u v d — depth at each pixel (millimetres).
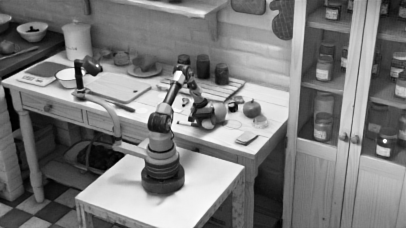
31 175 3438
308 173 2744
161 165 2268
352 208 2697
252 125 2701
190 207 2236
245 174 2594
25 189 3669
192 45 3184
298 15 2413
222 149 2564
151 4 2850
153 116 2232
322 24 2411
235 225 2603
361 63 2366
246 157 2548
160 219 2177
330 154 2629
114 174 2436
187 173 2435
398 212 2584
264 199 3234
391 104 2389
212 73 3200
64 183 3422
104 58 3401
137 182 2384
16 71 3849
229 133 2640
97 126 2960
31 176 3437
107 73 3167
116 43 3460
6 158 3429
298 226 2917
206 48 3146
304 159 2721
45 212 3465
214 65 3167
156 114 2238
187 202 2264
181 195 2303
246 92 2998
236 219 2592
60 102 2977
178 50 3249
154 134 2246
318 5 2610
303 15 2402
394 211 2599
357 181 2627
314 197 2788
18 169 3531
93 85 3040
